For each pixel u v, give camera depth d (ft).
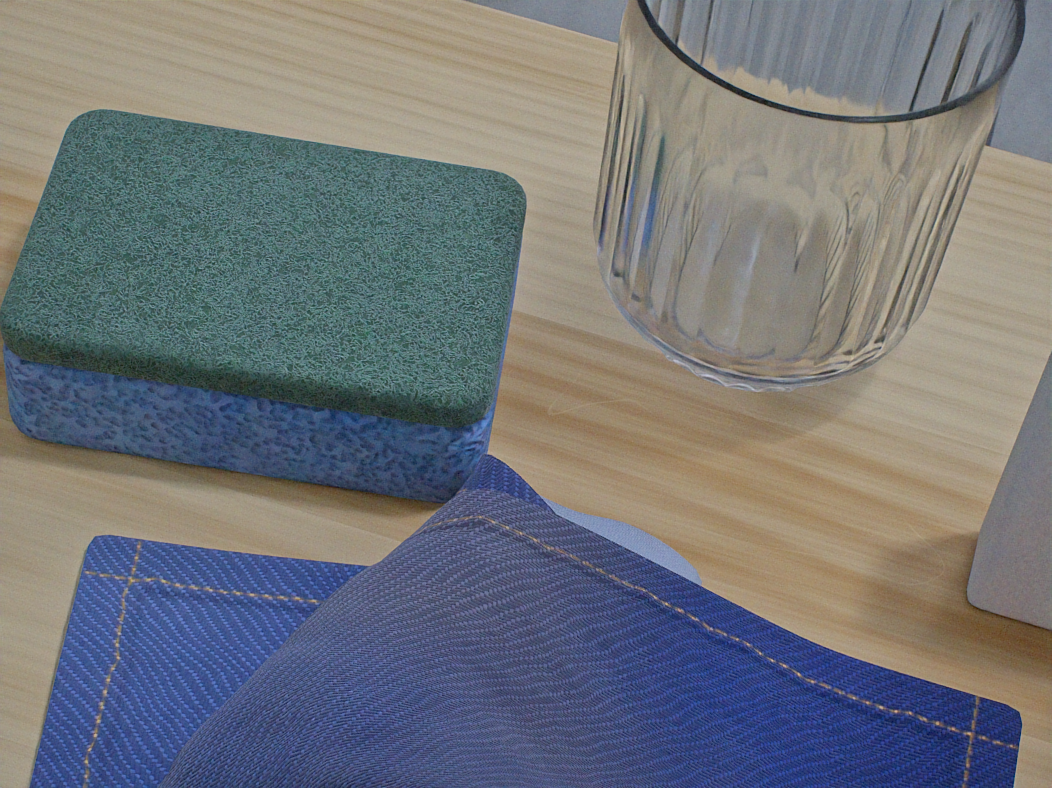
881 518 1.554
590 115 1.779
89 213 1.516
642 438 1.578
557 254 1.681
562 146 1.754
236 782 1.240
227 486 1.517
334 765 1.200
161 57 1.772
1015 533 1.445
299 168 1.562
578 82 1.801
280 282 1.494
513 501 1.427
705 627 1.437
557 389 1.599
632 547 1.475
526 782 1.209
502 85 1.790
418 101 1.770
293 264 1.505
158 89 1.750
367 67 1.788
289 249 1.513
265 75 1.771
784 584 1.511
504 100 1.780
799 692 1.439
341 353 1.461
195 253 1.503
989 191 1.768
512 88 1.789
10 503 1.492
